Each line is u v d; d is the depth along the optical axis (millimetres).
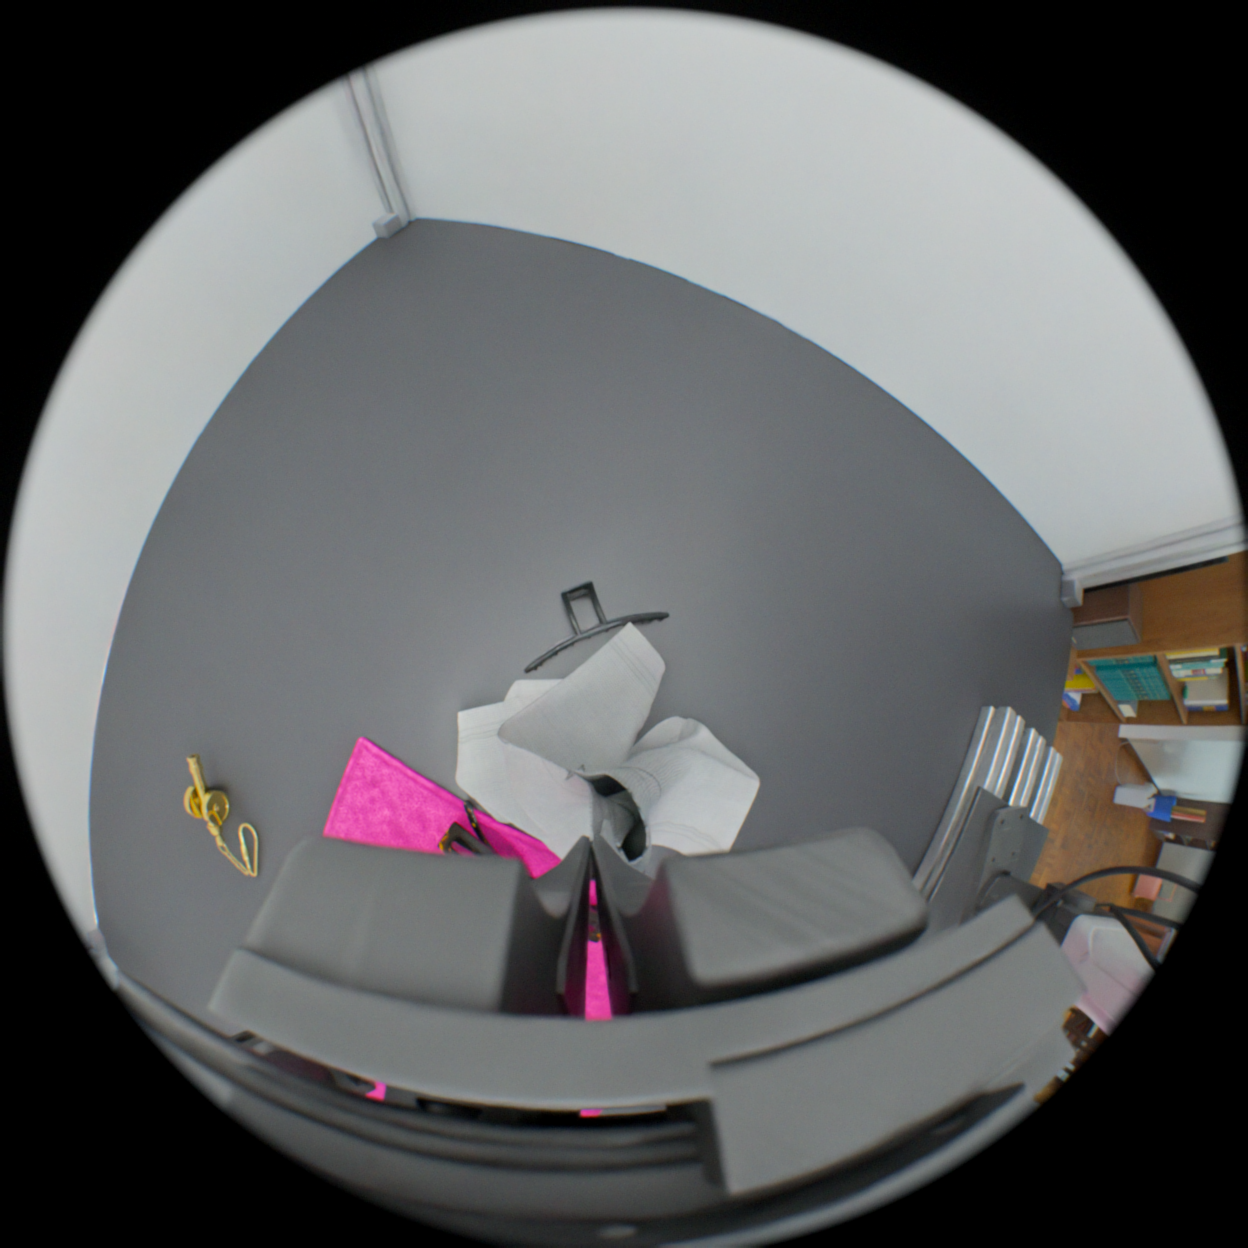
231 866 239
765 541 320
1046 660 350
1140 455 171
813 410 342
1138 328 91
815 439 338
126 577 243
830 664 315
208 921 222
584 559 304
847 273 254
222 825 243
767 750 302
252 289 226
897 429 353
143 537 252
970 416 311
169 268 116
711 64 101
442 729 280
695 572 311
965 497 356
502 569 297
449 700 283
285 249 225
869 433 347
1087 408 192
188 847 231
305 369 297
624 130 185
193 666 256
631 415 321
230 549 272
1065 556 358
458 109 166
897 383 340
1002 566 353
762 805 297
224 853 236
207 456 276
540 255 337
